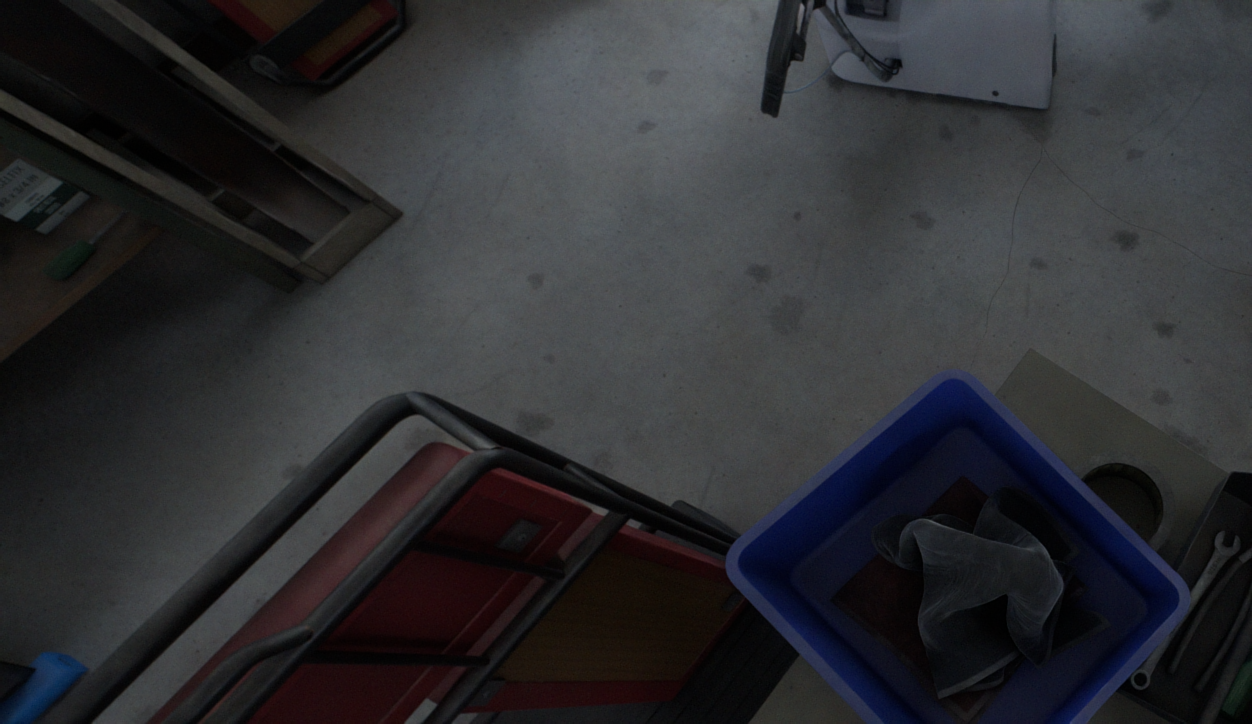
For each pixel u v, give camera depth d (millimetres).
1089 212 1979
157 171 1624
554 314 1729
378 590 685
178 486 1541
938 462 616
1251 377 1920
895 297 1848
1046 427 886
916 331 1833
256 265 1579
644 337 1743
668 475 1672
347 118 1781
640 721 1399
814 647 495
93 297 1610
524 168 1807
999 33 1779
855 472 545
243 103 1389
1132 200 2005
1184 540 874
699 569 1213
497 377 1677
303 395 1615
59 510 1502
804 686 782
